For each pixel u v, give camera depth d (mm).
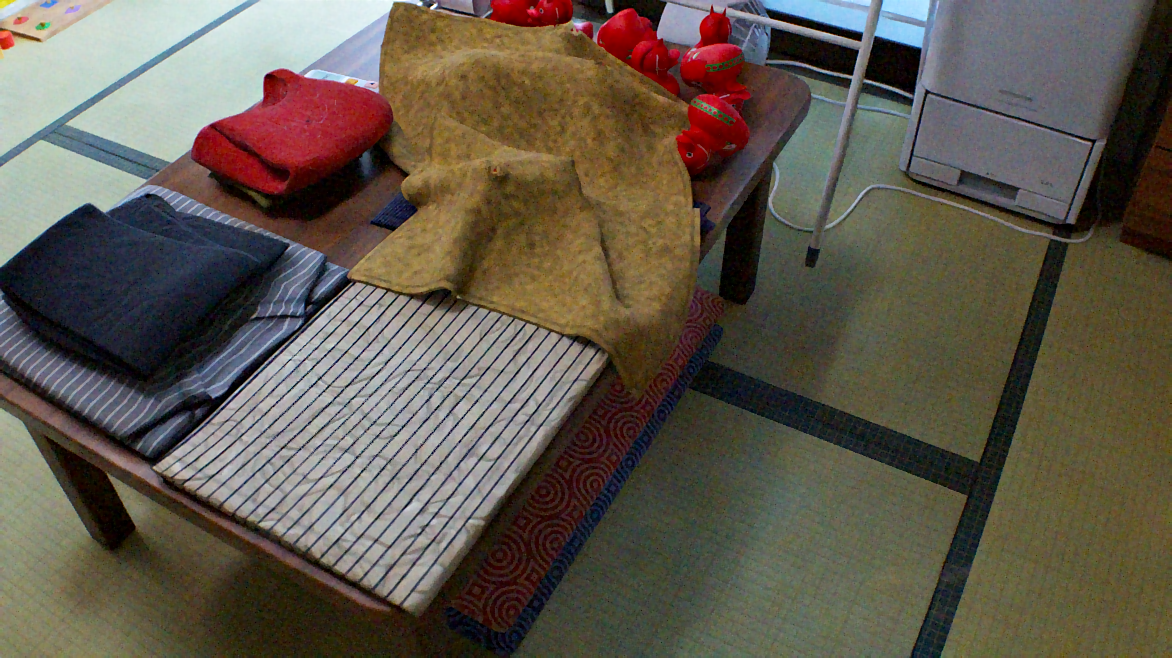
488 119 1142
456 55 1171
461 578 776
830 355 1413
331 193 1119
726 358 1413
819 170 1732
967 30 1469
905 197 1674
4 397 907
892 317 1466
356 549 771
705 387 1375
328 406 879
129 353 869
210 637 1114
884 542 1189
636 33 1226
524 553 1078
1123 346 1414
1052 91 1457
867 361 1403
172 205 1060
